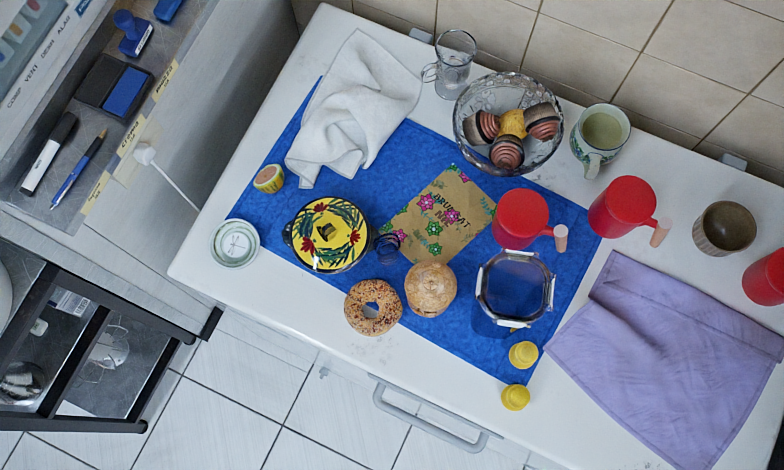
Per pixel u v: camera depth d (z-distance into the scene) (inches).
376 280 49.27
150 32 42.62
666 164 52.88
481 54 59.70
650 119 57.34
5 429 53.40
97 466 81.27
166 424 82.42
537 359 48.95
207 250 51.80
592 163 49.72
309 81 55.42
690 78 50.35
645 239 51.32
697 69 49.13
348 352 49.53
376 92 52.84
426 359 49.28
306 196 52.62
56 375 59.79
